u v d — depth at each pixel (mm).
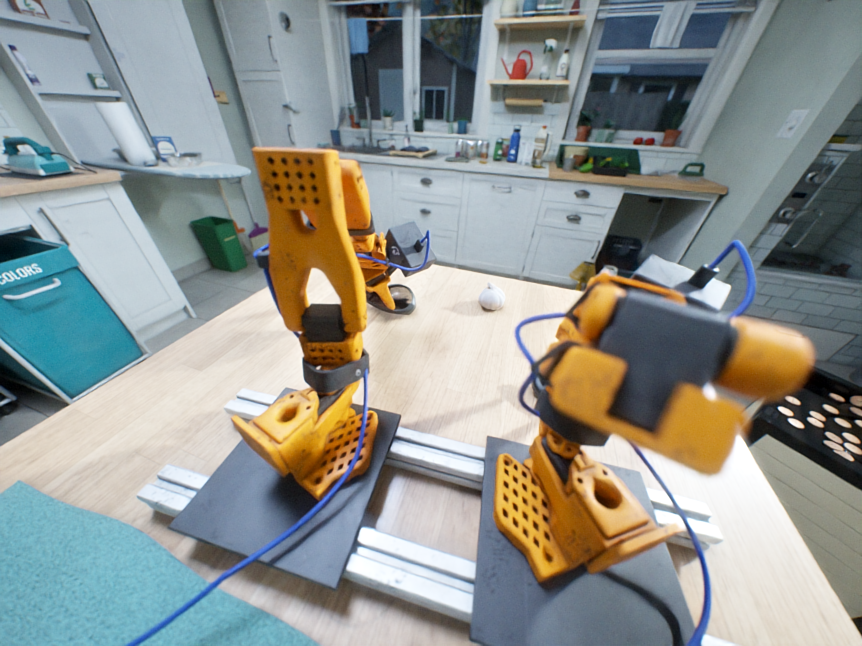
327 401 247
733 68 1783
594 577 205
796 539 258
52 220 1260
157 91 1784
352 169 207
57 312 1185
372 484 251
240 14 2023
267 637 197
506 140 2275
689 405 85
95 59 1655
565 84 1938
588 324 106
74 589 214
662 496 256
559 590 198
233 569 191
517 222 2183
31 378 1264
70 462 292
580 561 193
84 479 279
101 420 331
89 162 1625
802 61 1377
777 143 1410
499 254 2373
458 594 199
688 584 231
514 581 202
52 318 1175
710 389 401
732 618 216
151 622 201
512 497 231
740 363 86
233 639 196
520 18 1832
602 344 101
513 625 184
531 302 574
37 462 291
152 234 2106
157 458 298
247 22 2037
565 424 208
